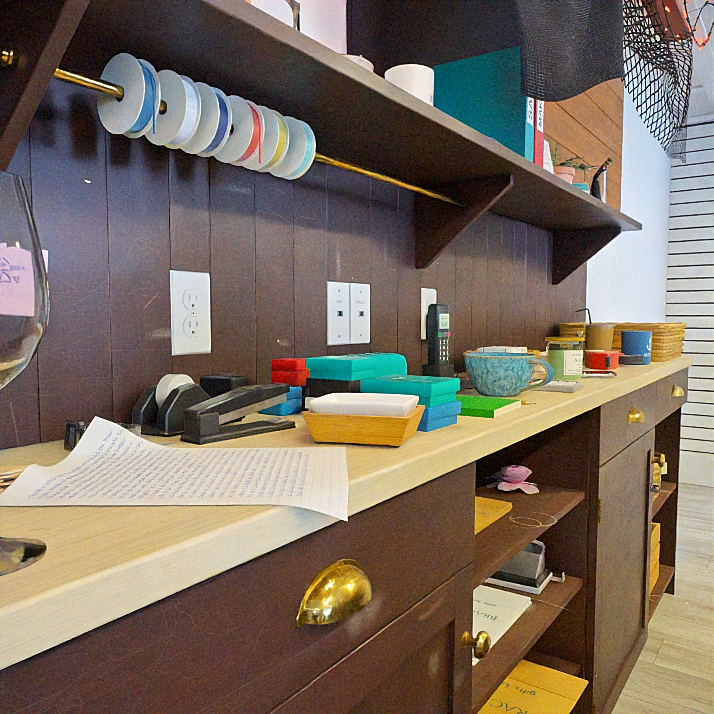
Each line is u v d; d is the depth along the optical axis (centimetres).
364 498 58.3
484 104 133.6
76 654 37.1
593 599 135.7
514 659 104.0
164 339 86.7
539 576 132.0
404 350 139.0
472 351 151.7
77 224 75.7
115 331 80.4
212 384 88.0
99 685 38.4
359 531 60.7
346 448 70.5
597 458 133.4
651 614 202.0
